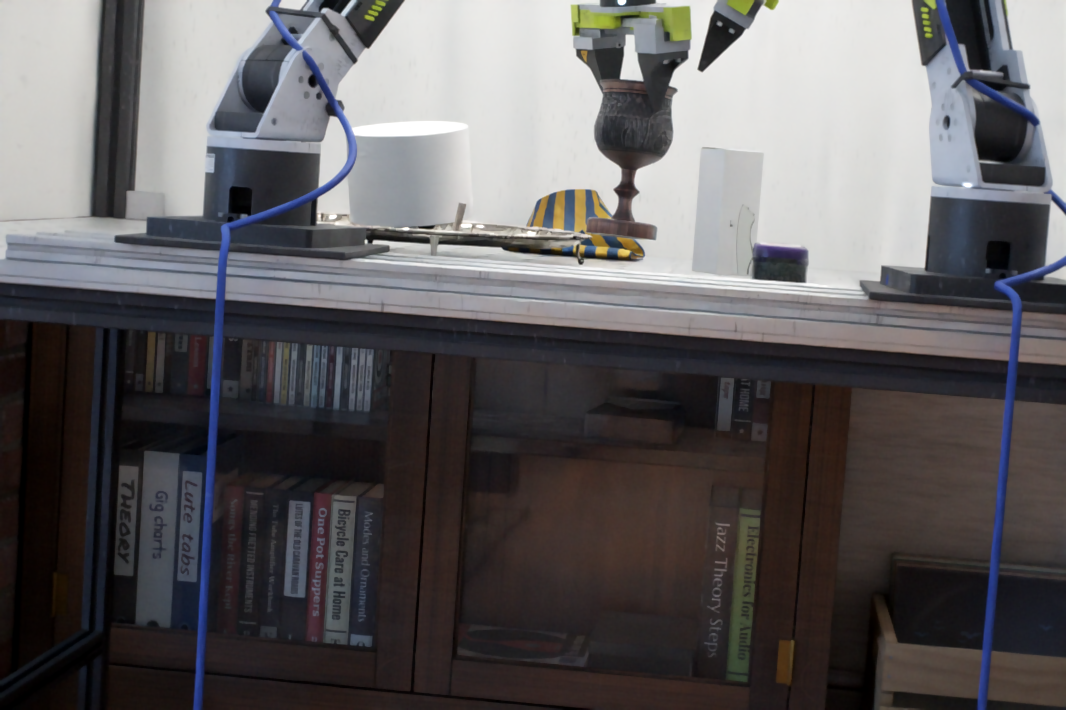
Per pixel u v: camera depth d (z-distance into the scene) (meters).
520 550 3.173
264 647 2.907
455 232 2.005
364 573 3.027
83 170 2.604
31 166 2.423
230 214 1.652
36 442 2.918
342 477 3.194
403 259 1.694
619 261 2.386
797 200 2.568
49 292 1.657
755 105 2.563
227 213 1.653
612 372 3.135
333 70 1.712
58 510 2.925
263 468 3.206
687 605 3.152
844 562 3.135
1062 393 1.570
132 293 1.649
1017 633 2.962
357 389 3.027
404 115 2.614
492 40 2.598
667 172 2.580
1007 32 1.684
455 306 1.608
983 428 3.096
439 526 2.865
